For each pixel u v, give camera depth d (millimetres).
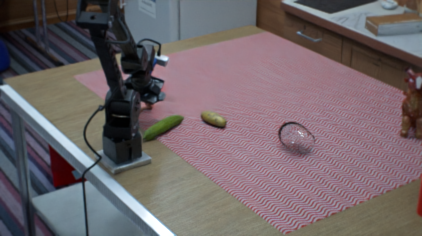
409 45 2895
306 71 2787
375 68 3045
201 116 2390
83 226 2767
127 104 2075
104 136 2100
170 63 2848
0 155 3733
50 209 2869
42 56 4978
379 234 1832
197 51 2968
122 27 1909
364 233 1835
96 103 2514
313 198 1978
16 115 2731
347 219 1891
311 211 1921
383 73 3013
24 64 4845
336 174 2094
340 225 1866
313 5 3353
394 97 2578
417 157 2188
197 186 2030
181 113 2446
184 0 3998
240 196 1984
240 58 2903
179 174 2088
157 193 1996
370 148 2237
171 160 2161
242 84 2670
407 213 1918
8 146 3820
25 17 5465
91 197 2950
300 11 3312
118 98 2062
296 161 2160
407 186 2040
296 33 3417
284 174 2091
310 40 3344
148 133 2255
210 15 4131
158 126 2281
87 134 2306
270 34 3160
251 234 1827
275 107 2495
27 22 5475
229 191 2006
